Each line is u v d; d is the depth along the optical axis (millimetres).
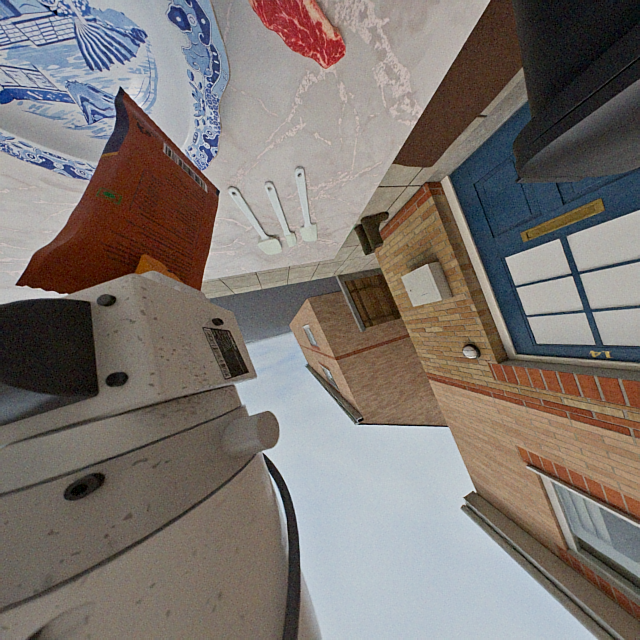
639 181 763
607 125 259
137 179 107
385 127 272
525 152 323
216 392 79
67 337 55
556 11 262
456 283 1479
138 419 56
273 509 73
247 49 168
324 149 281
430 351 2088
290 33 160
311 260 719
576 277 1024
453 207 1386
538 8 274
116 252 97
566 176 403
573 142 285
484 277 1404
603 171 394
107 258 95
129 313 62
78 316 60
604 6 233
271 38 165
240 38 161
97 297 65
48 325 52
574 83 256
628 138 288
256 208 367
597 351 1070
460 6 175
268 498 74
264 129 234
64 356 52
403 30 181
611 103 241
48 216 274
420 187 1419
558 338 1209
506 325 1432
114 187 98
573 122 268
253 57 173
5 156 197
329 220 476
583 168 357
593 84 245
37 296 475
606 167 377
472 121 953
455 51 207
